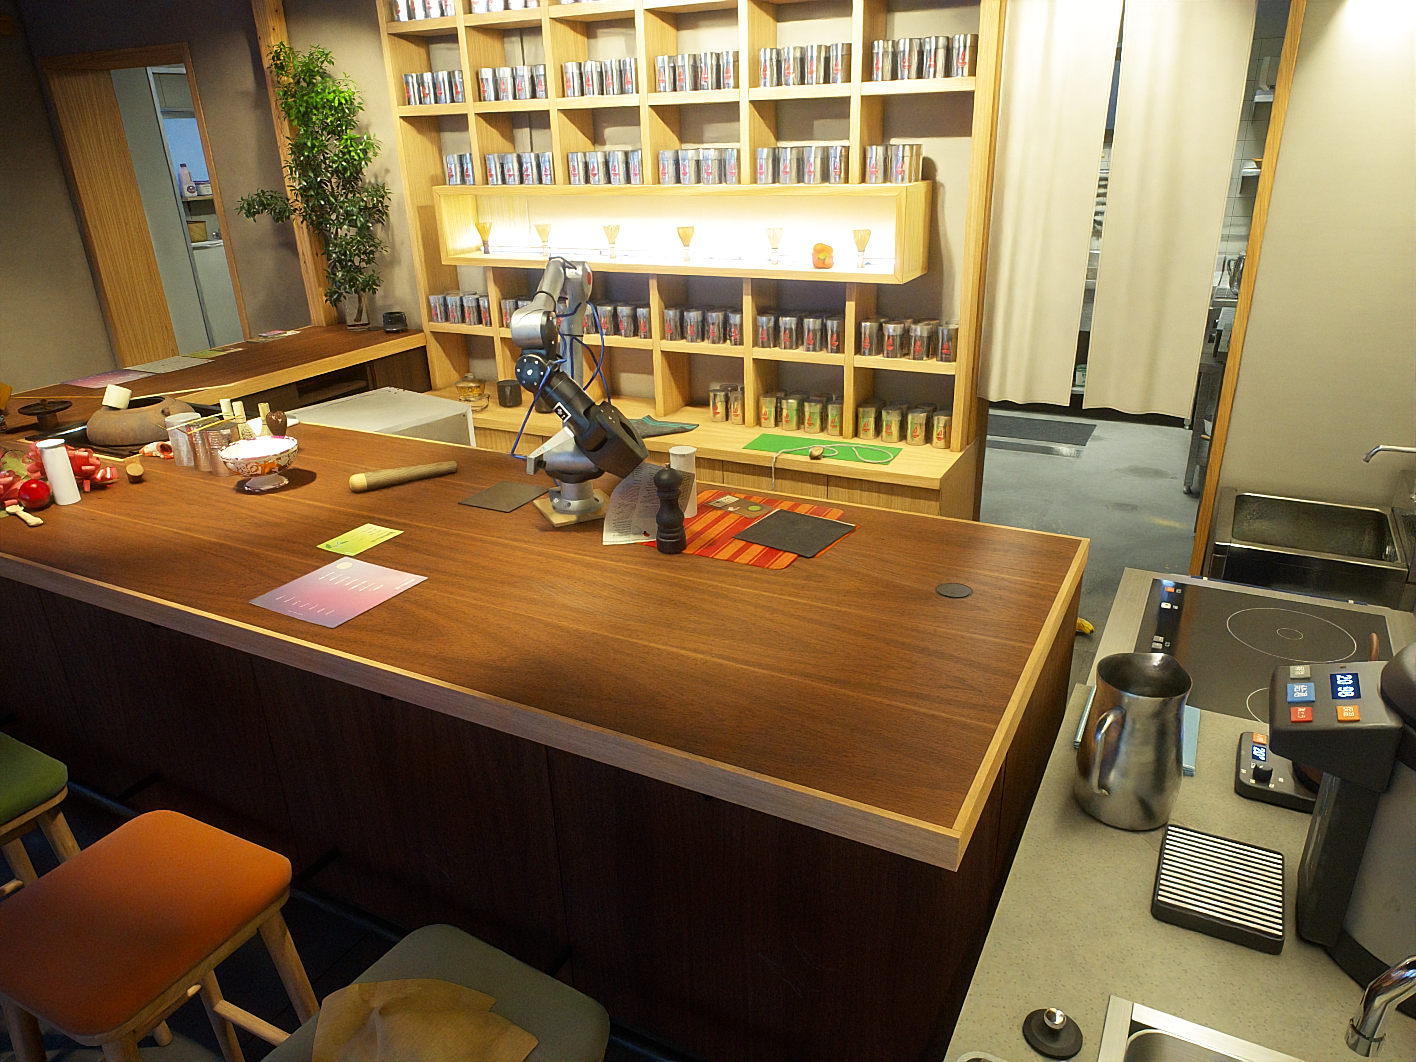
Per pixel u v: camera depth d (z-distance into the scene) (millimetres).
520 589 1677
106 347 4949
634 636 1510
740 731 1265
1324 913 995
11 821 1649
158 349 5087
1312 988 978
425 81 3463
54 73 4450
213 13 3845
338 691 1946
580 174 3308
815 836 1490
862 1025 1590
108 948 1316
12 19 4357
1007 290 2876
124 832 1540
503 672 1422
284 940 1505
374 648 1500
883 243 3047
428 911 2083
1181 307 2708
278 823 2249
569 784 1717
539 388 1729
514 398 3670
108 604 1757
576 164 3295
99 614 2291
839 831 1141
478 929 2018
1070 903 1093
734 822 1560
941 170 2943
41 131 4531
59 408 2700
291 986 1536
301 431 2624
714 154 3060
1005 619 1523
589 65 3141
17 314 4565
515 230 3671
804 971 1608
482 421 3563
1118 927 1059
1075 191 2722
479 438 3622
